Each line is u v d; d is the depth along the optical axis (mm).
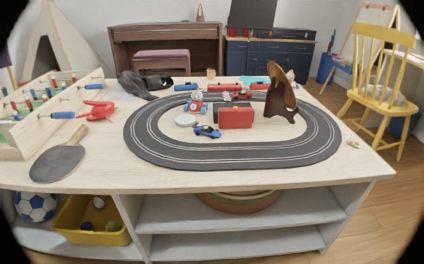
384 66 1448
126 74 1023
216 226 640
